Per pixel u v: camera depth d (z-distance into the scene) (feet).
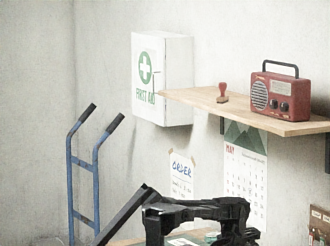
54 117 15.684
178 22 11.952
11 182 15.546
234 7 10.610
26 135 15.521
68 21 15.504
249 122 9.074
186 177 12.142
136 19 13.158
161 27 12.430
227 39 10.826
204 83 11.450
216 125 11.265
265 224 10.413
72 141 15.900
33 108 15.495
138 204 8.974
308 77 9.383
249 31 10.356
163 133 12.679
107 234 8.885
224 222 7.936
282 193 10.034
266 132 10.213
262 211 10.447
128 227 14.142
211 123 11.378
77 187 16.086
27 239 15.844
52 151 15.772
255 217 10.602
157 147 12.901
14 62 15.219
